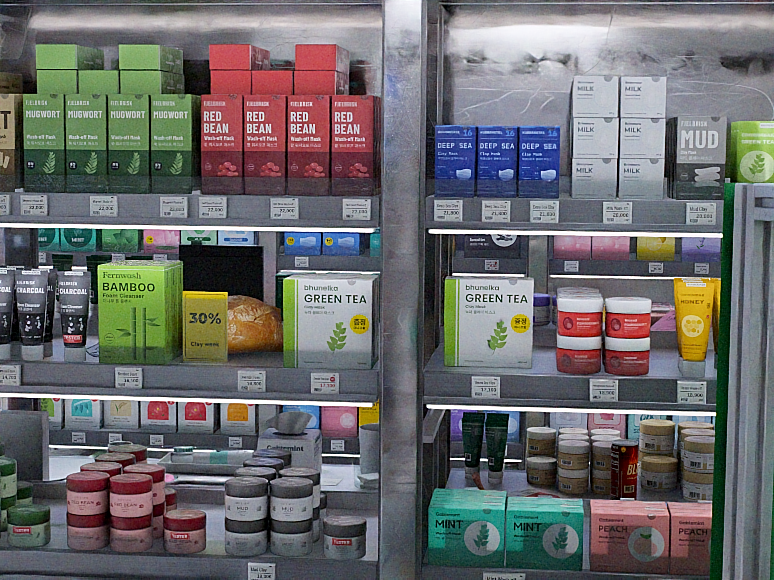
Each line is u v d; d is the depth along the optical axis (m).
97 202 2.415
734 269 1.662
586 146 2.347
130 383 2.440
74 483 2.499
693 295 2.364
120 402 5.179
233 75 2.462
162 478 2.585
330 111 2.394
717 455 1.712
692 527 2.382
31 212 2.429
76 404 5.166
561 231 2.336
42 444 2.917
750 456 1.654
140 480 2.499
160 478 2.580
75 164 2.437
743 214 1.648
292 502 2.466
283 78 2.455
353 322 2.413
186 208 2.400
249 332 2.537
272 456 2.704
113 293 2.451
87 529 2.503
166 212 2.404
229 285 3.133
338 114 2.379
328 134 2.386
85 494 2.498
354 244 4.986
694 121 2.331
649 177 2.347
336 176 2.390
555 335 2.736
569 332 2.385
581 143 2.347
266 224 2.384
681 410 2.341
